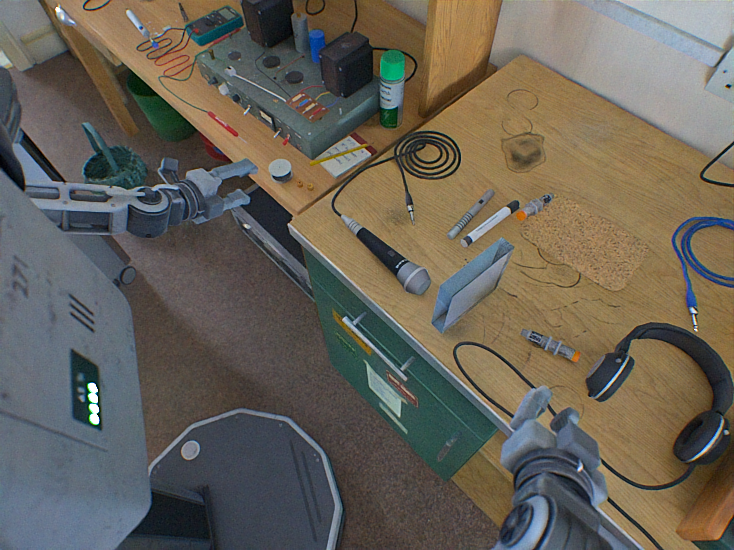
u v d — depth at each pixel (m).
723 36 0.820
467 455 1.012
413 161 0.939
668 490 0.647
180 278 1.807
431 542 1.360
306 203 0.978
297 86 1.054
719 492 0.586
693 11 0.830
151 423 1.541
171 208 0.789
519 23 1.089
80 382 0.336
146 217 0.744
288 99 1.034
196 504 1.107
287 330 1.692
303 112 0.995
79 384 0.334
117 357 0.416
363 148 1.043
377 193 0.910
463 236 0.858
